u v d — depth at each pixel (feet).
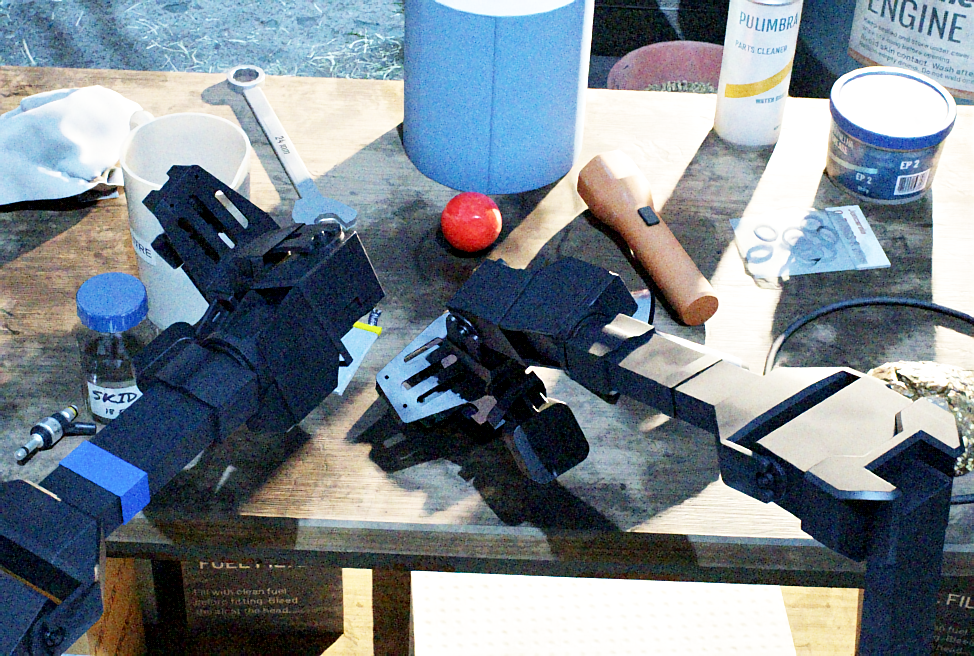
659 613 6.630
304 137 5.836
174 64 11.152
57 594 3.044
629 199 5.399
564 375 5.045
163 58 11.198
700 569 4.806
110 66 11.115
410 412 4.358
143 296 4.634
